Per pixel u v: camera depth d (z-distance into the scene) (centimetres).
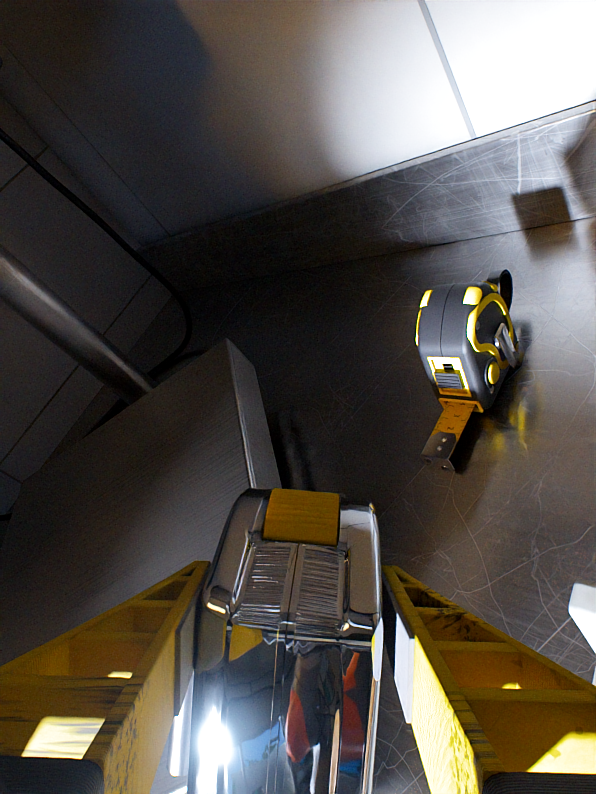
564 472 27.4
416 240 47.5
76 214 67.8
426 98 38.1
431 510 30.4
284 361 49.1
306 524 12.3
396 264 48.7
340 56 38.5
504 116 36.6
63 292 67.0
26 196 63.5
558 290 35.5
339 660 9.9
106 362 47.0
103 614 9.6
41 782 5.5
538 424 30.0
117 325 72.4
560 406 29.9
